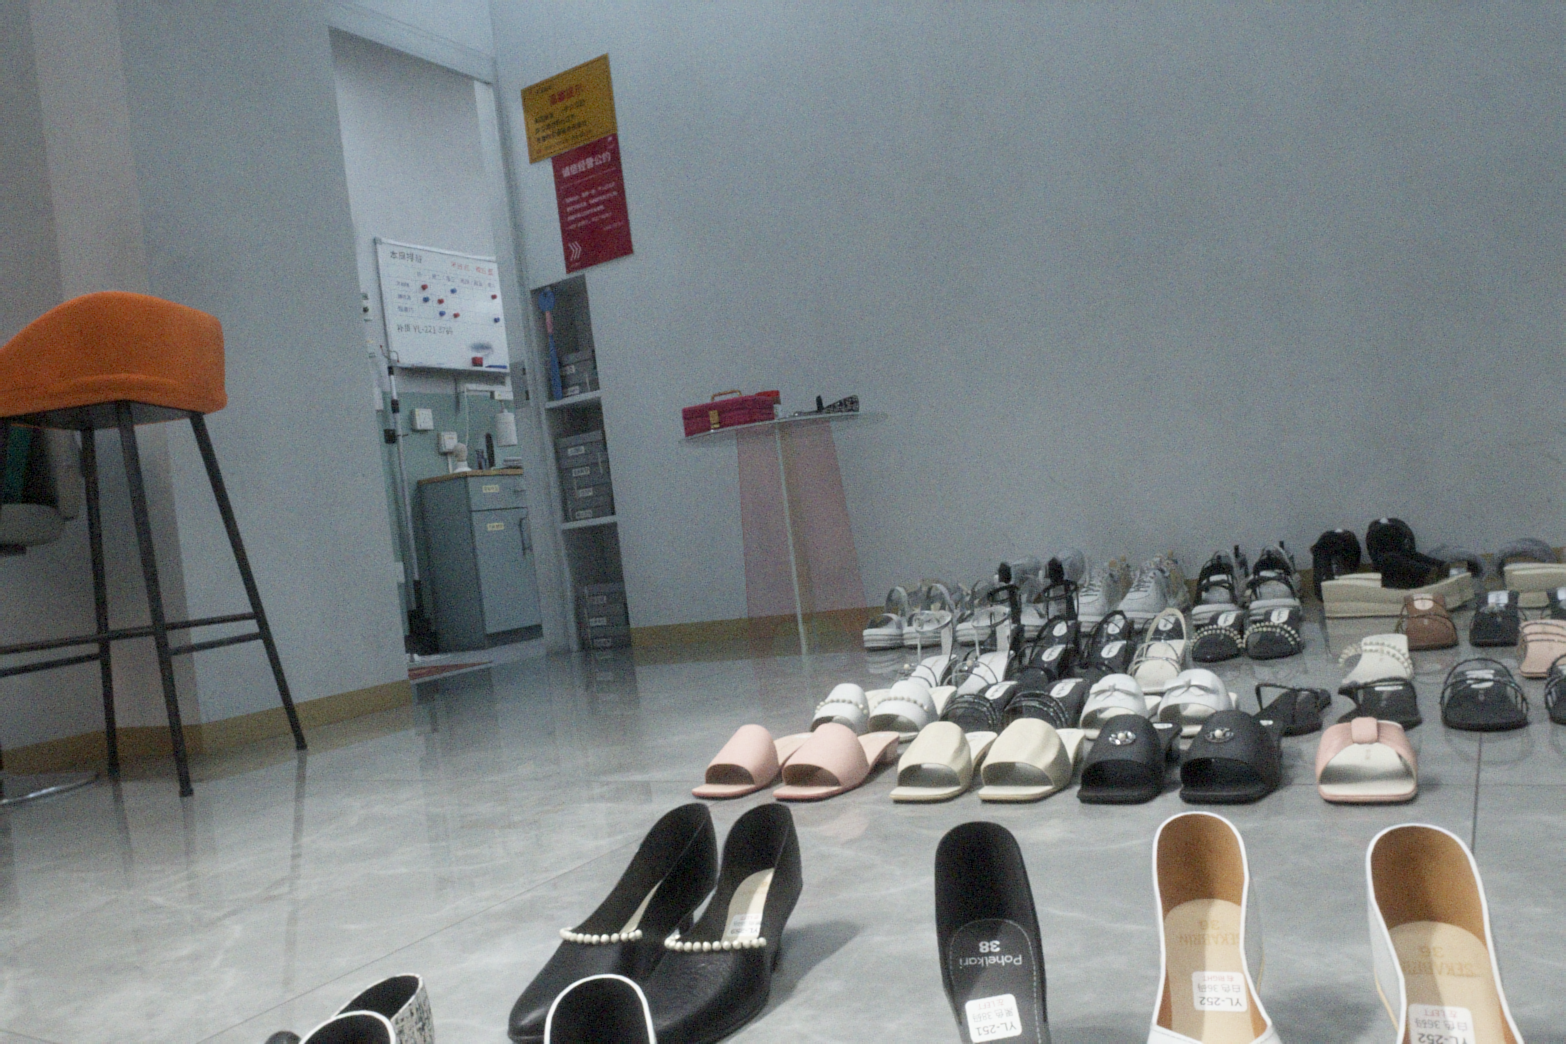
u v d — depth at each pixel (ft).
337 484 9.569
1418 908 2.039
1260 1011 1.910
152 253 8.473
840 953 2.826
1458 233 8.524
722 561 12.154
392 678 9.794
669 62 12.191
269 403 9.130
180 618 8.423
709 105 11.952
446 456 16.659
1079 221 9.994
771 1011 2.536
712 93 11.925
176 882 4.481
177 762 6.550
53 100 8.979
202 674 8.403
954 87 10.534
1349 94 8.854
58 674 8.687
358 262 15.772
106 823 5.997
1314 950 2.483
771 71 11.541
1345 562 8.393
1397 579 7.355
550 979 2.618
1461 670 5.349
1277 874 2.978
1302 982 2.337
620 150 12.594
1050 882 3.146
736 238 11.860
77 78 8.784
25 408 6.763
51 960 3.648
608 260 12.739
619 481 12.834
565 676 10.541
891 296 10.971
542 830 4.550
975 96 10.433
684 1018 2.382
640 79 12.403
